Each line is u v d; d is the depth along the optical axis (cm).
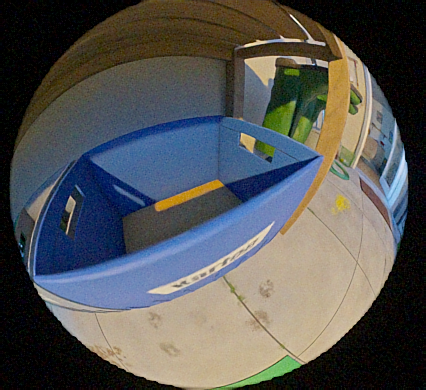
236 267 23.1
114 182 26.9
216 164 42.8
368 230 20.1
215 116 31.3
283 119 28.9
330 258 20.9
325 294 13.2
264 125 36.5
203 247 5.8
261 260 25.9
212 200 36.7
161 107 25.7
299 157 16.9
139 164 28.6
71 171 12.7
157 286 7.1
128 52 9.4
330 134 12.0
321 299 12.7
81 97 11.3
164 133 27.4
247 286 21.3
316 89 15.0
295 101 23.0
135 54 10.7
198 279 11.8
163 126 26.2
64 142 14.0
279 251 27.0
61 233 6.9
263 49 12.4
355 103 7.4
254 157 27.0
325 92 14.1
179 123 27.8
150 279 5.5
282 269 23.0
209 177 44.8
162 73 19.6
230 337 11.7
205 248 6.1
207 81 26.2
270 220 10.7
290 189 8.5
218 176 46.4
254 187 30.7
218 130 34.7
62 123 10.9
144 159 28.6
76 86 8.1
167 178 35.9
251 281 22.1
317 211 35.5
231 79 24.8
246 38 10.6
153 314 15.4
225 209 34.0
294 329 9.2
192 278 9.9
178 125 28.0
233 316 16.0
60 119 9.8
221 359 6.4
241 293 20.1
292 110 25.3
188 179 40.4
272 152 38.5
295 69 15.8
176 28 7.0
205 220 31.4
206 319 15.7
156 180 34.2
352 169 67.5
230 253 10.2
